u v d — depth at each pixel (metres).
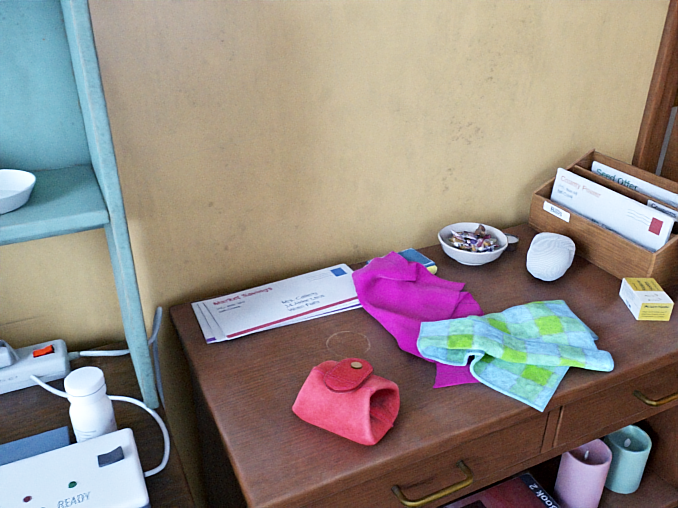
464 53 0.989
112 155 0.623
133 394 0.803
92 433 0.658
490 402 0.734
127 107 0.801
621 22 1.105
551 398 0.743
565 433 0.830
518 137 1.115
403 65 0.951
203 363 0.797
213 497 1.009
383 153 1.004
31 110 0.720
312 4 0.849
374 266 0.949
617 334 0.856
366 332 0.858
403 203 1.065
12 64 0.692
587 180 1.062
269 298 0.918
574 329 0.832
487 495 1.045
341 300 0.914
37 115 0.725
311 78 0.894
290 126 0.912
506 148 1.114
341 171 0.984
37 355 0.823
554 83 1.098
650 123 1.225
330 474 0.637
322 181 0.976
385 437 0.683
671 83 1.210
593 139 1.201
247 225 0.952
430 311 0.891
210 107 0.849
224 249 0.952
